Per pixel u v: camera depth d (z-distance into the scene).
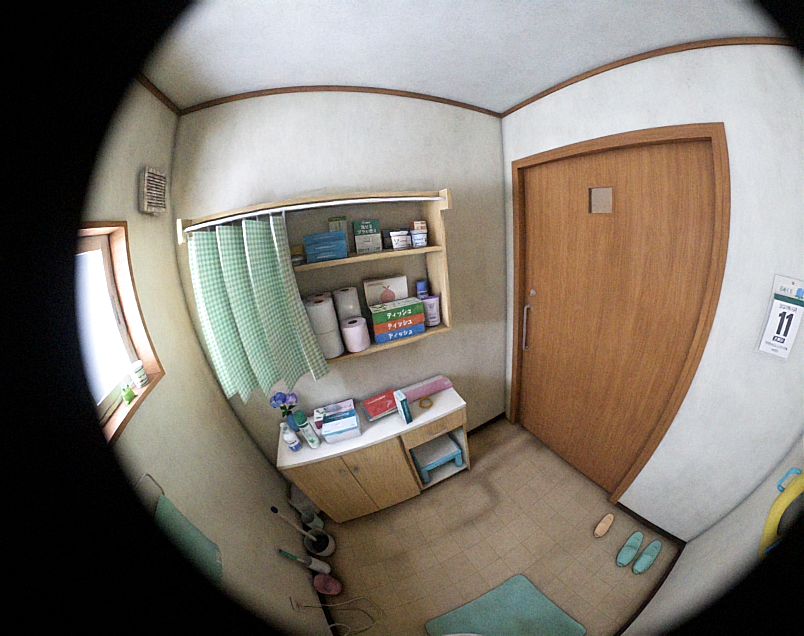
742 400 0.440
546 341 1.436
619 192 0.865
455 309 1.411
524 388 1.717
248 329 0.549
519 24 0.495
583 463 1.245
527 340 1.598
